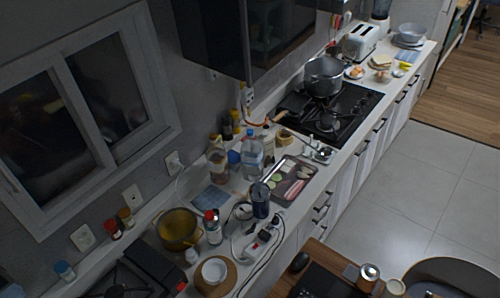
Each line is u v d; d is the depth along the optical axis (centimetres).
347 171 213.2
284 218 162.0
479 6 449.7
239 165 185.8
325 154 192.3
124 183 149.9
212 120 181.7
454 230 250.4
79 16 108.1
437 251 240.3
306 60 241.6
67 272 139.7
